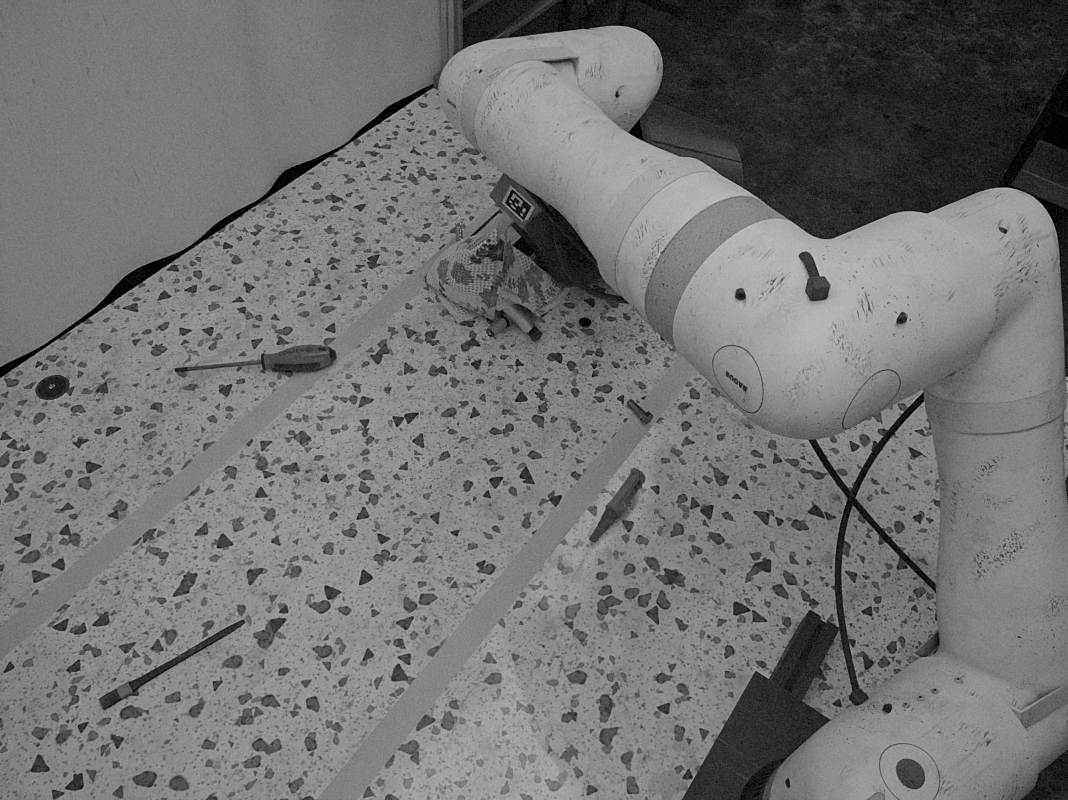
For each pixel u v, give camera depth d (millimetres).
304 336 1289
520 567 1086
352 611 1034
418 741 949
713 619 1062
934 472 1223
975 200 633
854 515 1169
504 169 789
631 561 1102
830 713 1002
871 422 1270
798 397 537
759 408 559
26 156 1076
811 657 999
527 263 1325
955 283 562
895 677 771
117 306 1298
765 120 3028
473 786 925
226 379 1230
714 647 1040
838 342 528
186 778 908
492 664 1008
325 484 1138
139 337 1265
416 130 1614
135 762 913
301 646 1004
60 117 1105
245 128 1357
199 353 1255
